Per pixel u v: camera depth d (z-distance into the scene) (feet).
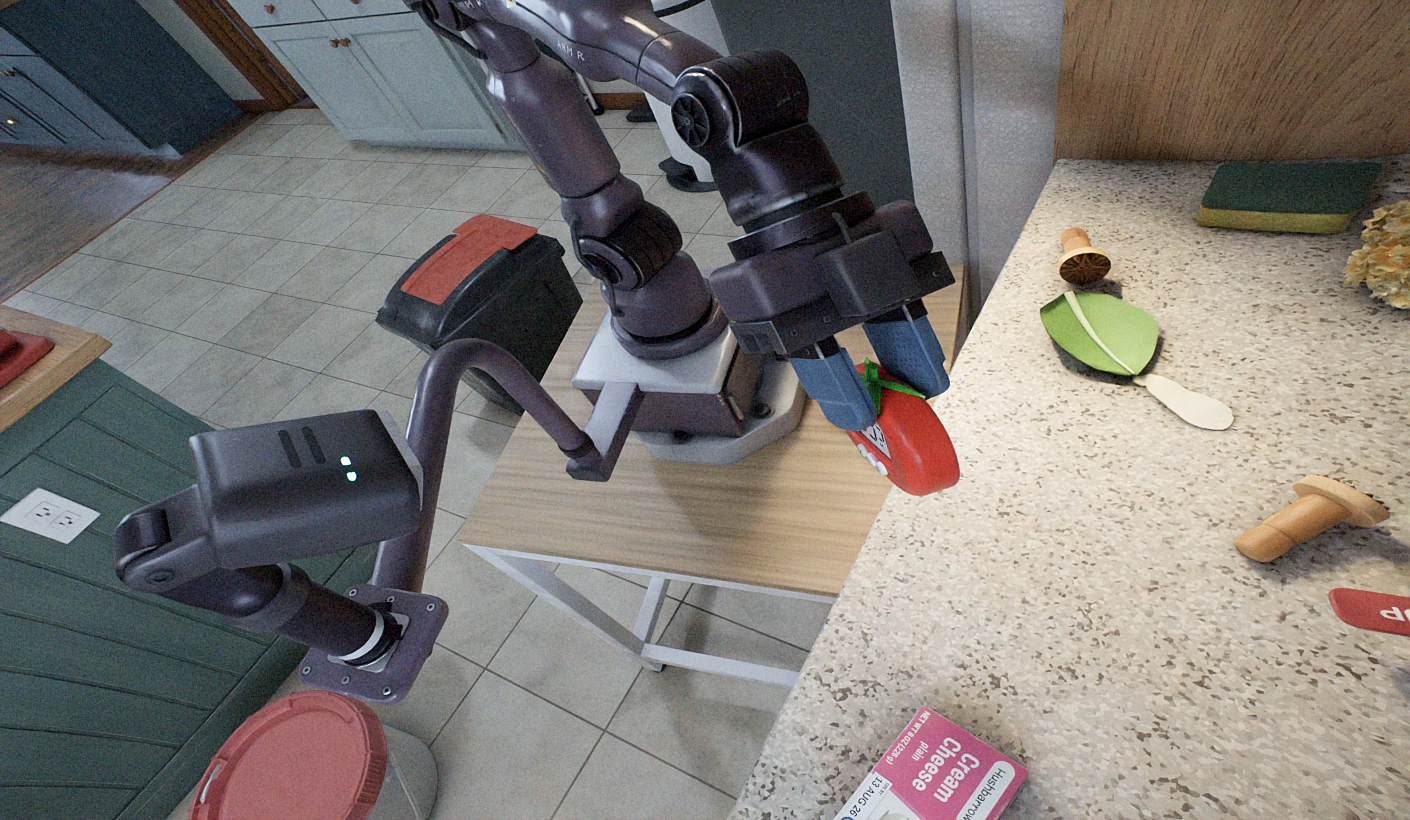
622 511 3.005
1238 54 2.206
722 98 1.116
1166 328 2.114
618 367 2.758
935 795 1.471
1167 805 1.446
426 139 10.545
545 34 1.427
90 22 12.842
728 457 2.953
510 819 4.562
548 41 1.433
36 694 4.435
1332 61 2.153
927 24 2.630
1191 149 2.484
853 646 1.794
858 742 1.656
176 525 0.923
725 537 2.788
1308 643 1.548
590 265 2.416
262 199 11.805
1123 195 2.495
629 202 2.313
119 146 14.423
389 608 1.285
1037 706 1.601
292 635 1.104
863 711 1.694
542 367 6.627
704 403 2.685
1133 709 1.549
